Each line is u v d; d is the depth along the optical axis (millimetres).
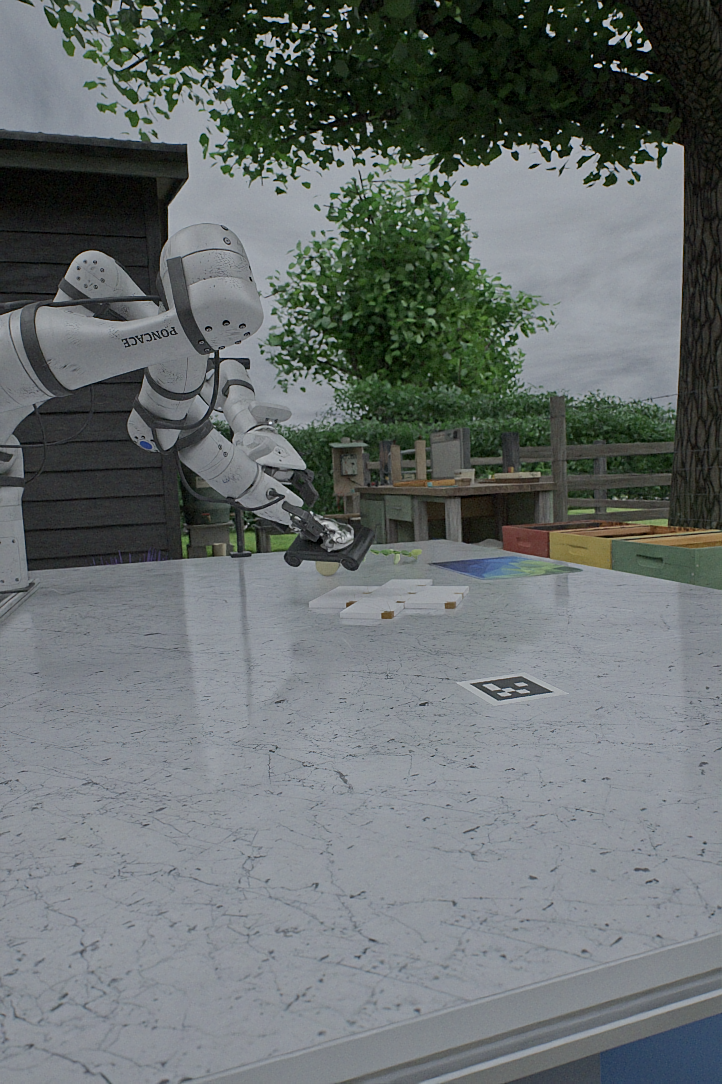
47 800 512
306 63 5726
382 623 1068
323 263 23126
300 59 5360
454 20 4808
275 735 621
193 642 999
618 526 3102
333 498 13138
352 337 23772
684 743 562
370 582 1482
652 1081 805
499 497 4062
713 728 591
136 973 326
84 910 377
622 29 4927
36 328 684
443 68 4843
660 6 3621
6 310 3464
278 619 1135
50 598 1465
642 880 381
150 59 5651
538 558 1746
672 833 427
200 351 722
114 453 3654
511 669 792
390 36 5295
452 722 633
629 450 5770
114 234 3568
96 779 545
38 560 3595
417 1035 294
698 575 2196
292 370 25279
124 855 431
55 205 3495
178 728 651
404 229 19306
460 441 4565
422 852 419
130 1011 303
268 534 8191
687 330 4576
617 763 531
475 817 458
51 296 3522
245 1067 273
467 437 4567
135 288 1410
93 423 3616
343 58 6085
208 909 373
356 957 330
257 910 370
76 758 590
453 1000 301
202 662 886
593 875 387
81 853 436
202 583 1581
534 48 4467
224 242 688
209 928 357
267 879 398
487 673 781
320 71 5728
